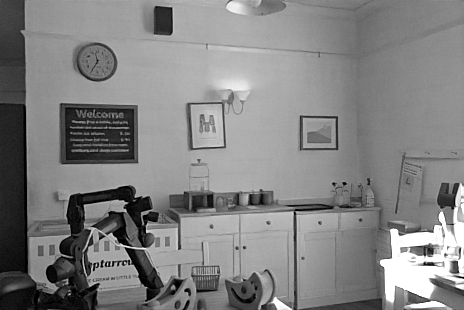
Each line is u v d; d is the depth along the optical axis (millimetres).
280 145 4378
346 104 4622
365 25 4505
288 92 4404
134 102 3915
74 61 3751
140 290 2104
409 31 3910
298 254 3990
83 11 3773
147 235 2090
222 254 3723
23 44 5851
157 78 3980
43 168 3676
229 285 1882
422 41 3764
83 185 3779
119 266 3244
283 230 3904
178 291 1661
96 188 3814
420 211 3808
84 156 3771
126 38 3864
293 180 4427
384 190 4254
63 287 1508
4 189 3681
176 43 4009
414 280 2416
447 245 2294
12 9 4438
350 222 4166
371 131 4432
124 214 1743
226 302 1925
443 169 3563
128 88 3898
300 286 4000
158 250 3336
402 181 3961
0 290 1562
